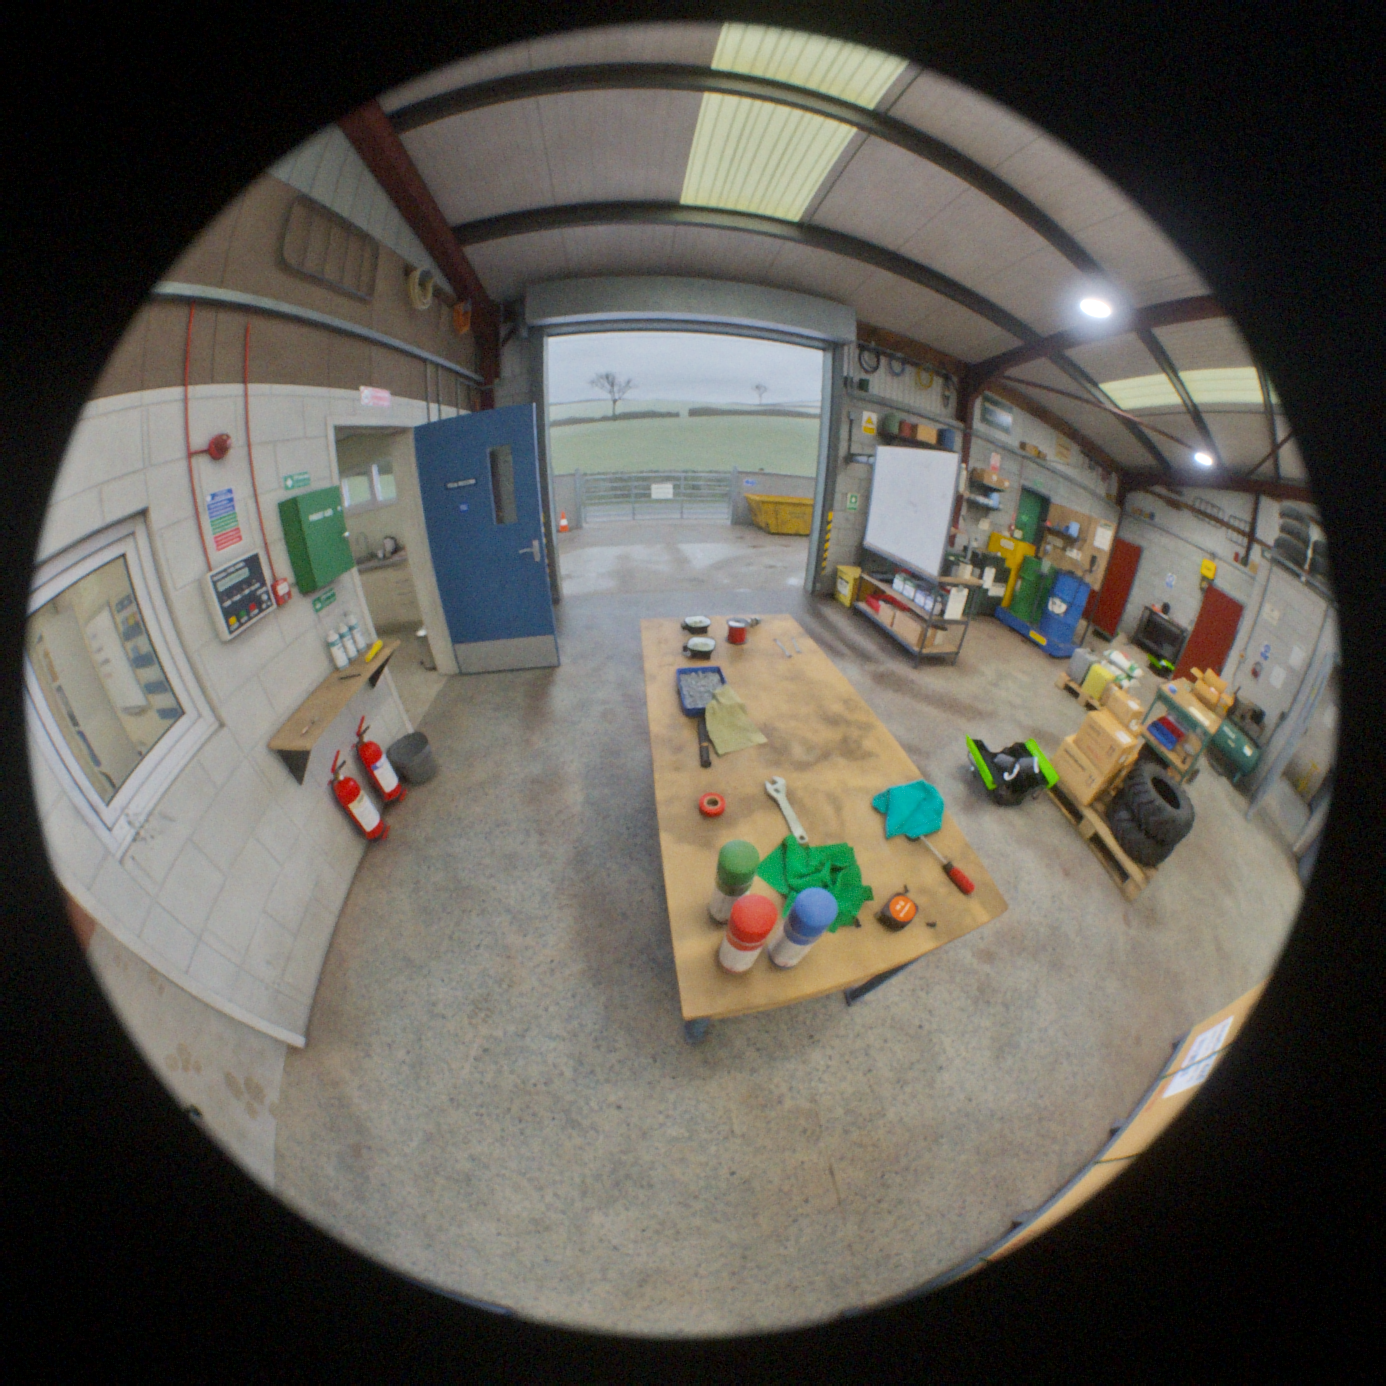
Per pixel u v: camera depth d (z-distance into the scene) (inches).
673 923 25.25
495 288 91.17
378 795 68.58
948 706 106.84
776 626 69.86
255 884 28.73
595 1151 23.43
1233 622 53.63
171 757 19.20
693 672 54.19
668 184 50.26
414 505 88.74
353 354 43.95
